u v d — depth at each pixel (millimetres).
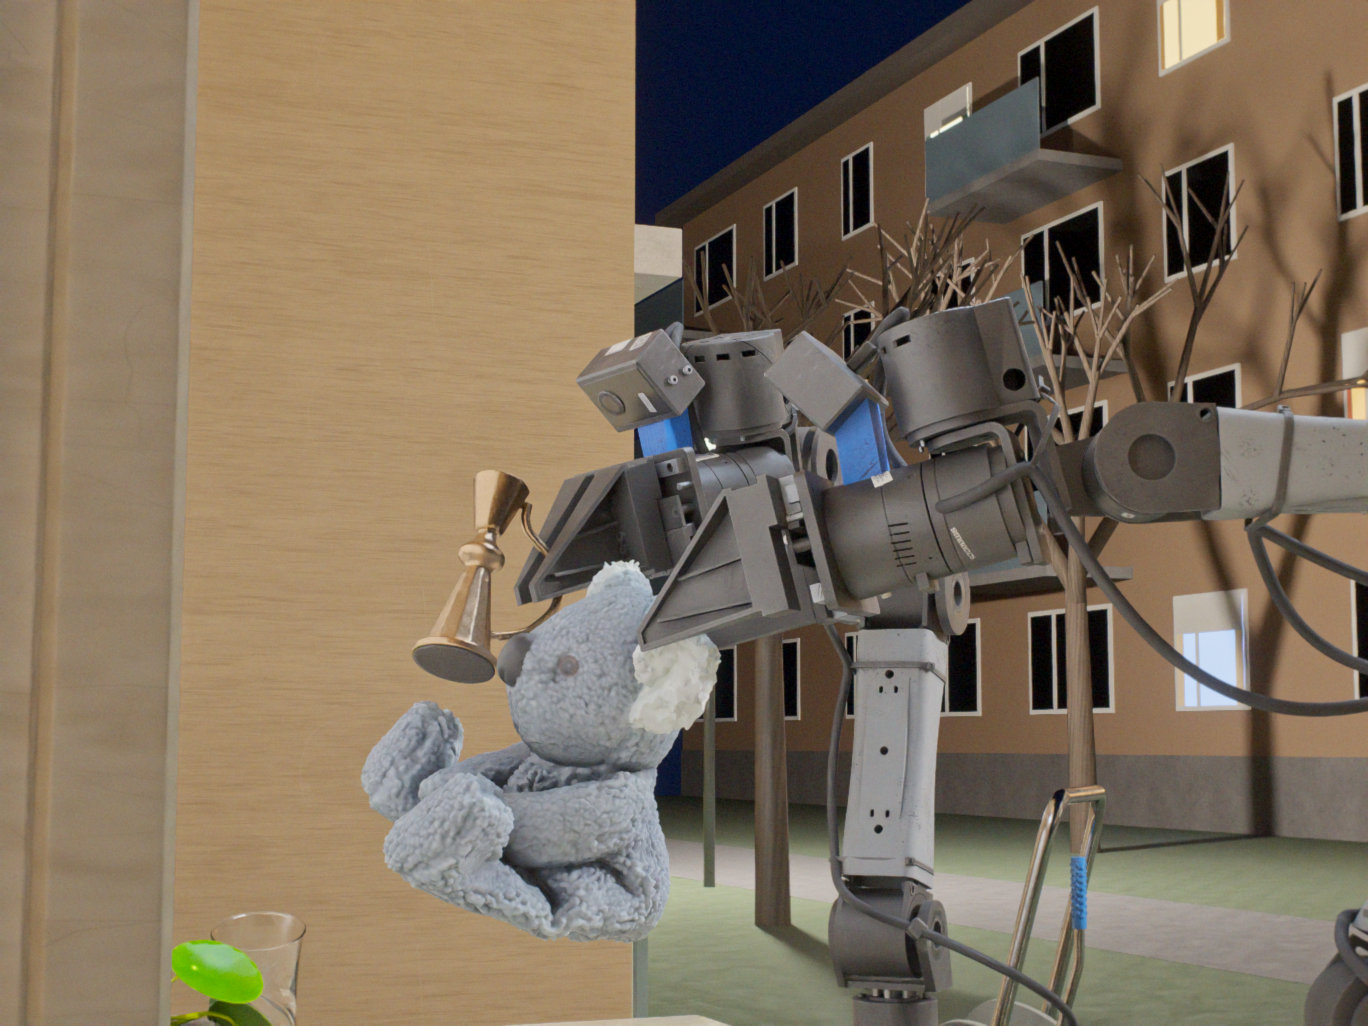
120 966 217
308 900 2282
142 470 224
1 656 224
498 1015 2350
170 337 226
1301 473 1008
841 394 1041
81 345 223
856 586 1046
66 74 226
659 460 1223
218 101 2339
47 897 215
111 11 228
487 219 2448
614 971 2408
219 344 2310
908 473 1040
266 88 2362
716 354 1250
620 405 1250
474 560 1168
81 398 222
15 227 230
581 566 1195
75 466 221
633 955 6292
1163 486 1014
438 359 2406
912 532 1026
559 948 2386
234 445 2304
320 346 2354
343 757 2314
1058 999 1429
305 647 2310
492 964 2354
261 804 2273
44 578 220
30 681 225
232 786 2263
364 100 2405
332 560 2333
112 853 218
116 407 223
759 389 1257
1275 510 1010
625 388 1236
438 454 2394
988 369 1031
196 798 2247
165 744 222
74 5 226
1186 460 1015
